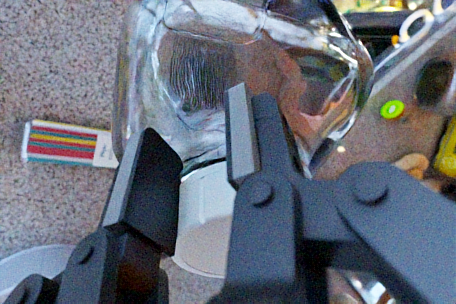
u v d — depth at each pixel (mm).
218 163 98
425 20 953
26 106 466
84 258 69
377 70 885
